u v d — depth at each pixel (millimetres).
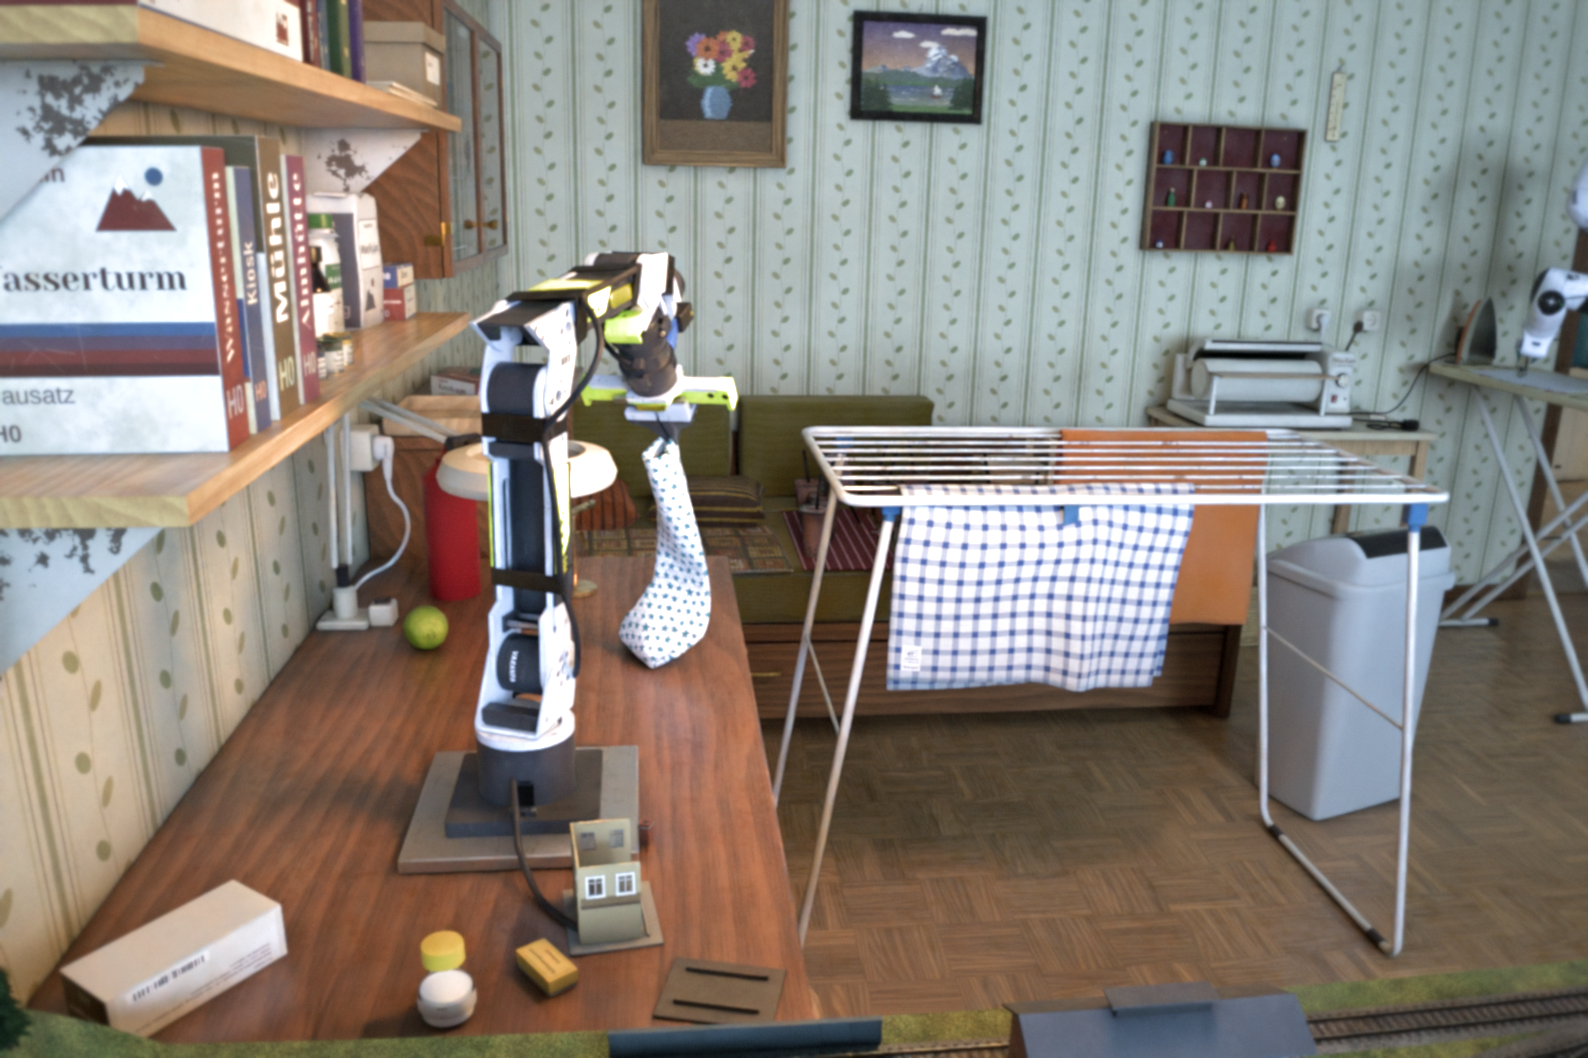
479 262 2118
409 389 2248
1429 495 1841
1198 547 2312
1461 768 2871
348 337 1207
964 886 2349
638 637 1500
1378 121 3618
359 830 1099
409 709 1359
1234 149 3589
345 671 1460
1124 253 3649
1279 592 2624
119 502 691
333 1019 844
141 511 694
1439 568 2516
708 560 1938
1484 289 3814
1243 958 2129
